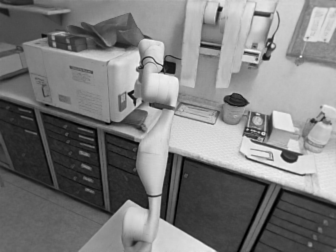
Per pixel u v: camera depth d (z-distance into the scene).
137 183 1.509
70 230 1.769
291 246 1.272
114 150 1.453
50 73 1.336
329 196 1.041
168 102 0.698
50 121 1.556
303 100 1.393
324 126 1.232
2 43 2.033
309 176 1.141
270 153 1.245
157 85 0.672
